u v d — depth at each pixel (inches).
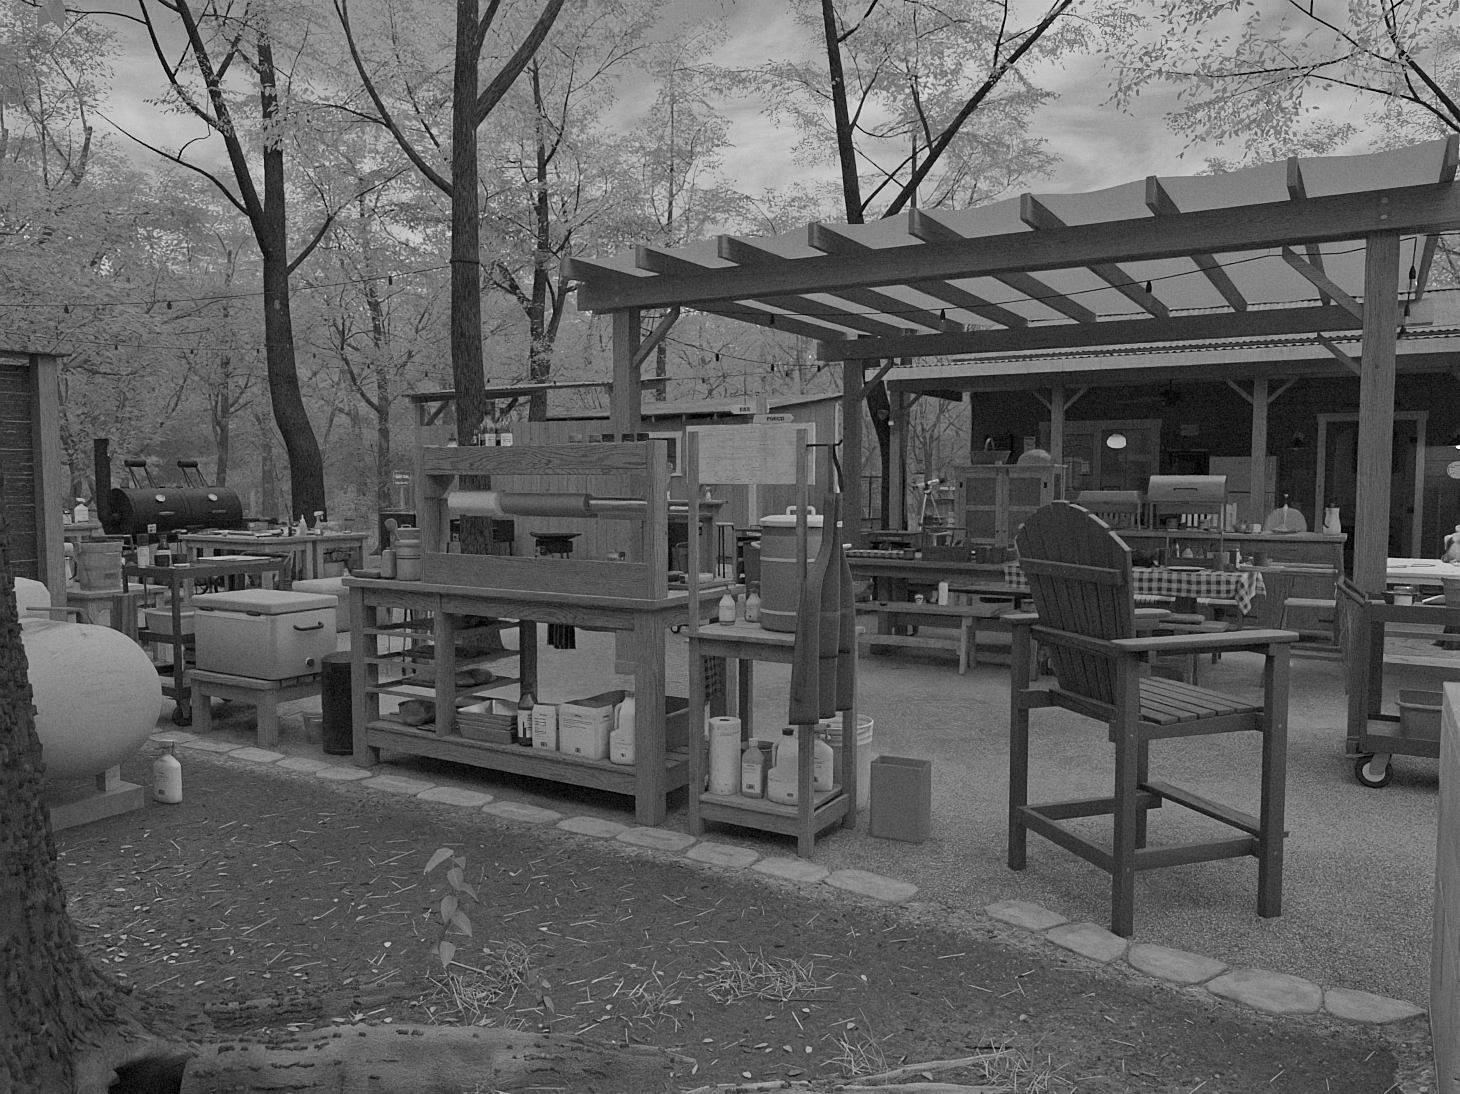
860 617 413.68
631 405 290.09
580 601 170.38
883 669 302.30
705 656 169.76
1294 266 207.44
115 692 161.72
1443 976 91.61
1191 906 135.71
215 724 235.56
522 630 207.37
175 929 129.03
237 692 219.97
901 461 499.29
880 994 112.60
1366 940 125.75
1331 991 112.45
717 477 156.89
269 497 1002.66
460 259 306.60
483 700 213.86
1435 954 102.23
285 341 572.76
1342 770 198.38
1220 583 271.01
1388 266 198.19
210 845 158.16
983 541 406.12
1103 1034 104.68
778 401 713.87
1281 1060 99.85
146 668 168.28
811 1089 93.56
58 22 94.78
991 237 234.34
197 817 171.15
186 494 462.03
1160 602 316.63
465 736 188.30
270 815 172.15
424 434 529.07
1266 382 416.31
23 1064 83.44
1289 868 148.66
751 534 457.44
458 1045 97.03
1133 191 217.47
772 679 287.48
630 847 157.48
